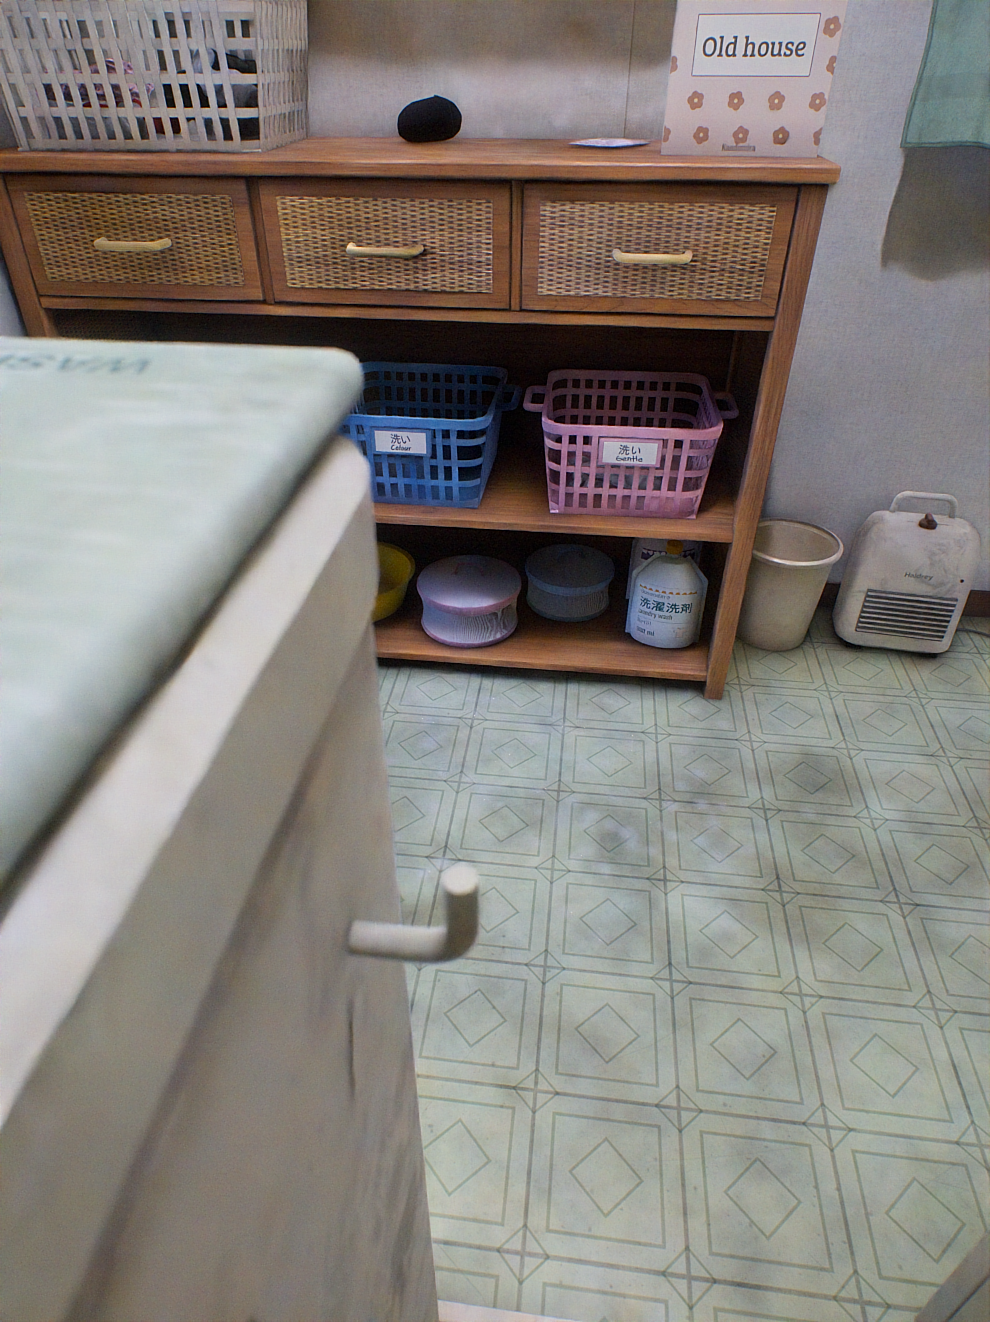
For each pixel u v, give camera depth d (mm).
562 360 1456
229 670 118
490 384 1496
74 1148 82
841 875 1133
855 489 1537
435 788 1268
